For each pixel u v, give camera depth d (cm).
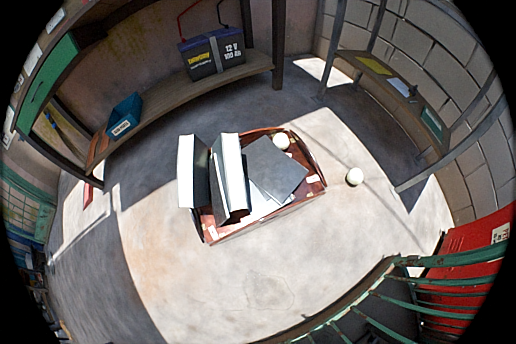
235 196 44.4
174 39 58.9
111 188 66.2
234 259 51.2
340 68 97.6
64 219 55.9
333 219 55.0
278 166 56.1
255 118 77.8
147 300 41.4
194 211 57.3
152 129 81.7
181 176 44.7
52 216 51.7
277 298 44.0
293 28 84.7
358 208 55.8
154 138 78.2
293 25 81.9
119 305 36.6
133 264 48.7
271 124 75.6
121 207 61.0
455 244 23.0
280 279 47.2
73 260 41.7
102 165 74.7
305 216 56.5
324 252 50.1
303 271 47.8
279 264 49.7
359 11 44.2
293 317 39.8
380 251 46.7
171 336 33.8
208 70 66.1
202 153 54.1
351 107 80.2
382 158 64.6
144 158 72.7
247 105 82.6
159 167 69.3
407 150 66.0
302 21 79.7
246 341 35.4
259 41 87.6
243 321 40.1
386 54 53.3
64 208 60.7
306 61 106.0
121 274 45.5
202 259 51.3
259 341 35.3
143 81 69.8
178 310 41.1
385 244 47.5
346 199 57.8
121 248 51.6
